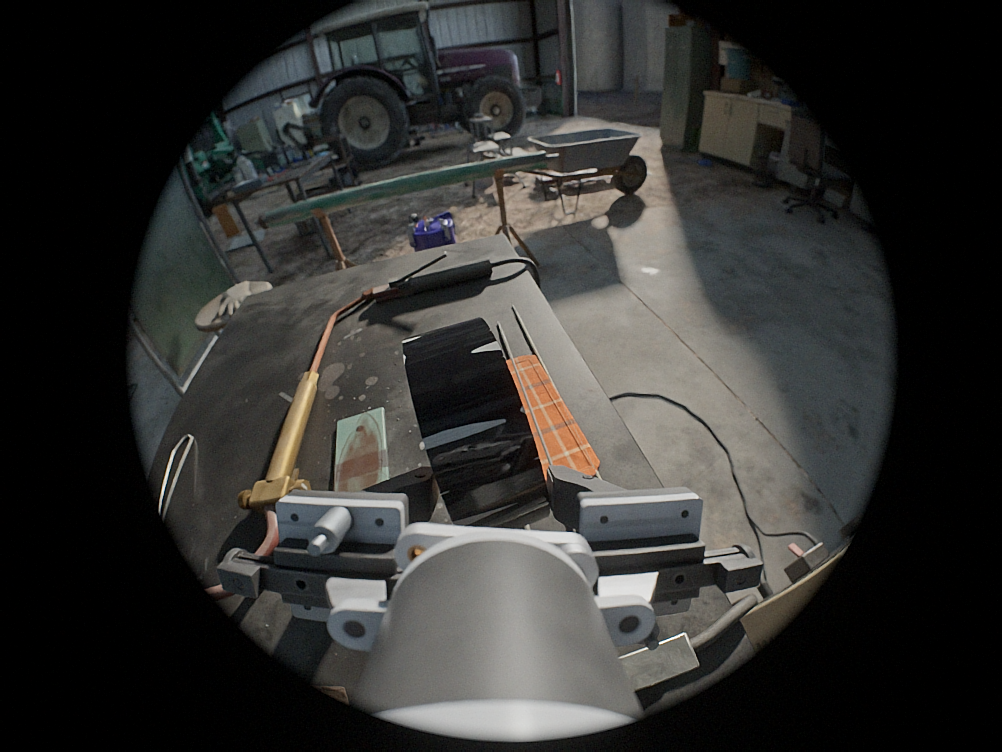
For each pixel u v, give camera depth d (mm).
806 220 2642
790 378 1390
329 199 1663
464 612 55
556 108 10453
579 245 2605
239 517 330
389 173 5826
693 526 109
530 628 52
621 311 1898
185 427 442
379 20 4903
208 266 1675
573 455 348
